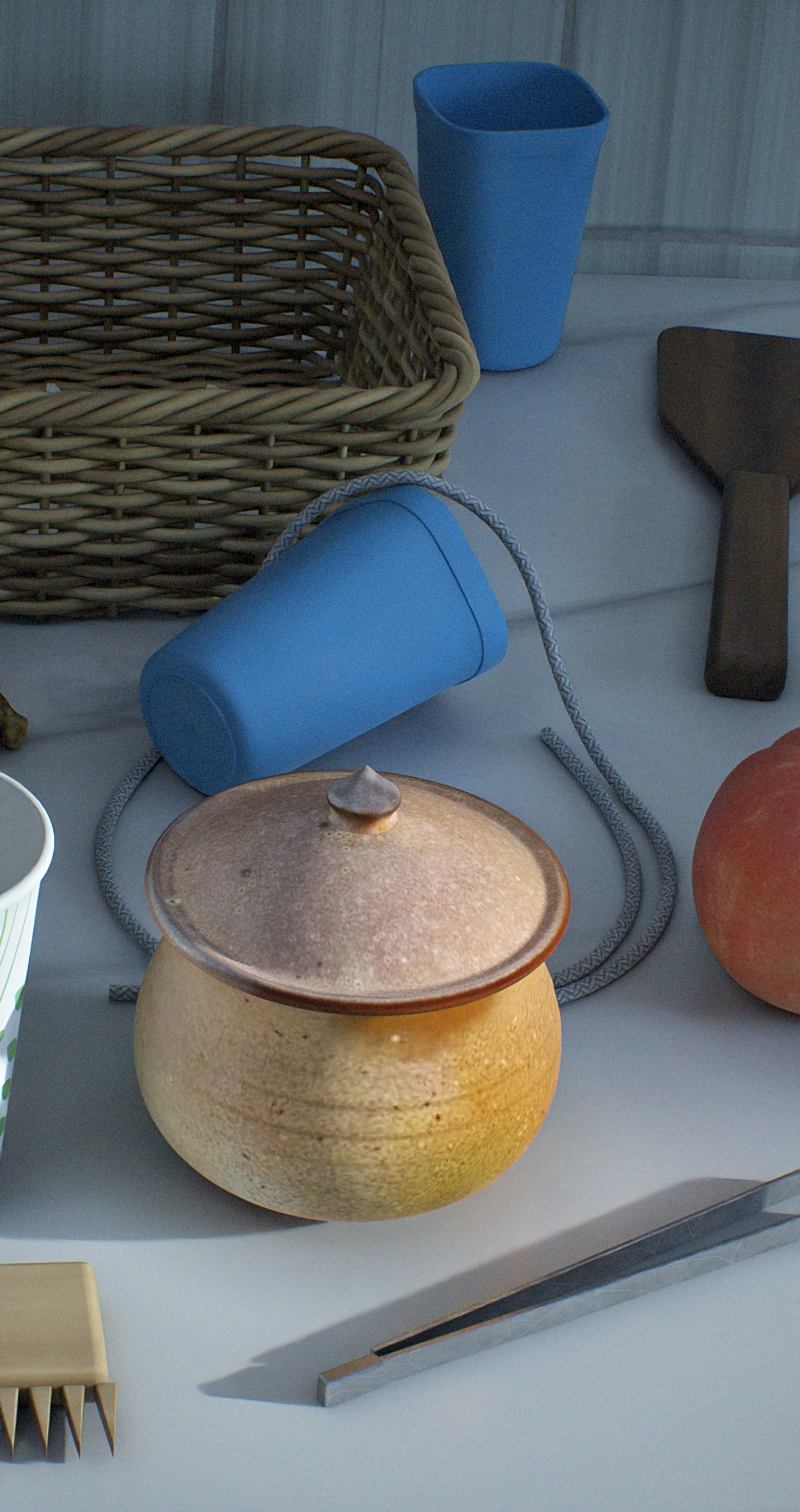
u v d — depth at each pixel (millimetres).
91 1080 1088
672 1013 1131
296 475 1262
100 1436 967
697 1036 1123
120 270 1433
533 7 1497
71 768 1221
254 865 1009
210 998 1009
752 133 1530
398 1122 1003
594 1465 969
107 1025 1110
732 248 1556
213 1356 995
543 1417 983
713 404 1436
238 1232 1037
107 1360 991
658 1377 998
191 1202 1046
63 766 1221
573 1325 1013
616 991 1139
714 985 1144
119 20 1489
